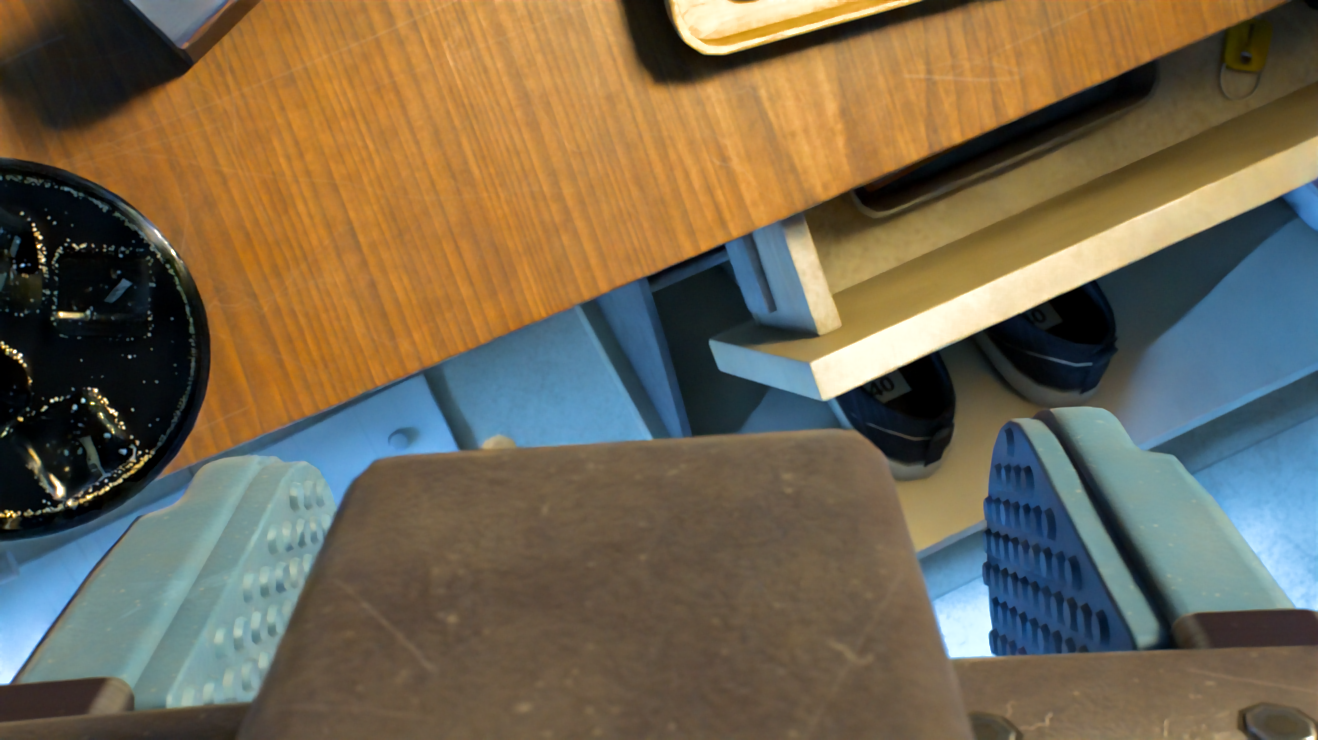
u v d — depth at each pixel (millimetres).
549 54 520
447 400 1442
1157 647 113
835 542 72
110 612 124
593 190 529
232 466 148
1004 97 573
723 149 542
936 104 565
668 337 977
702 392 957
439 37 508
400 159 508
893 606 67
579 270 530
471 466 82
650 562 71
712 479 79
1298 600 1758
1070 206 698
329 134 500
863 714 60
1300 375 982
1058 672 98
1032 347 920
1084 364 908
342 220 504
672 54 533
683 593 69
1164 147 752
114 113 481
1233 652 99
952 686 63
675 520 75
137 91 482
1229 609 114
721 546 72
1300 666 97
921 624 66
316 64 497
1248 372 971
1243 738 91
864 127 557
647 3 528
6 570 567
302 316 503
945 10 563
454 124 512
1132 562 123
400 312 512
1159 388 964
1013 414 953
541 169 522
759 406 953
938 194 686
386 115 505
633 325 910
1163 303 996
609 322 974
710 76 538
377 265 509
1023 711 94
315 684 64
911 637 65
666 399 907
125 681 115
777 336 659
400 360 514
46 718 109
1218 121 759
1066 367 914
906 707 60
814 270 622
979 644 1642
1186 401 959
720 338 704
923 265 692
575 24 521
